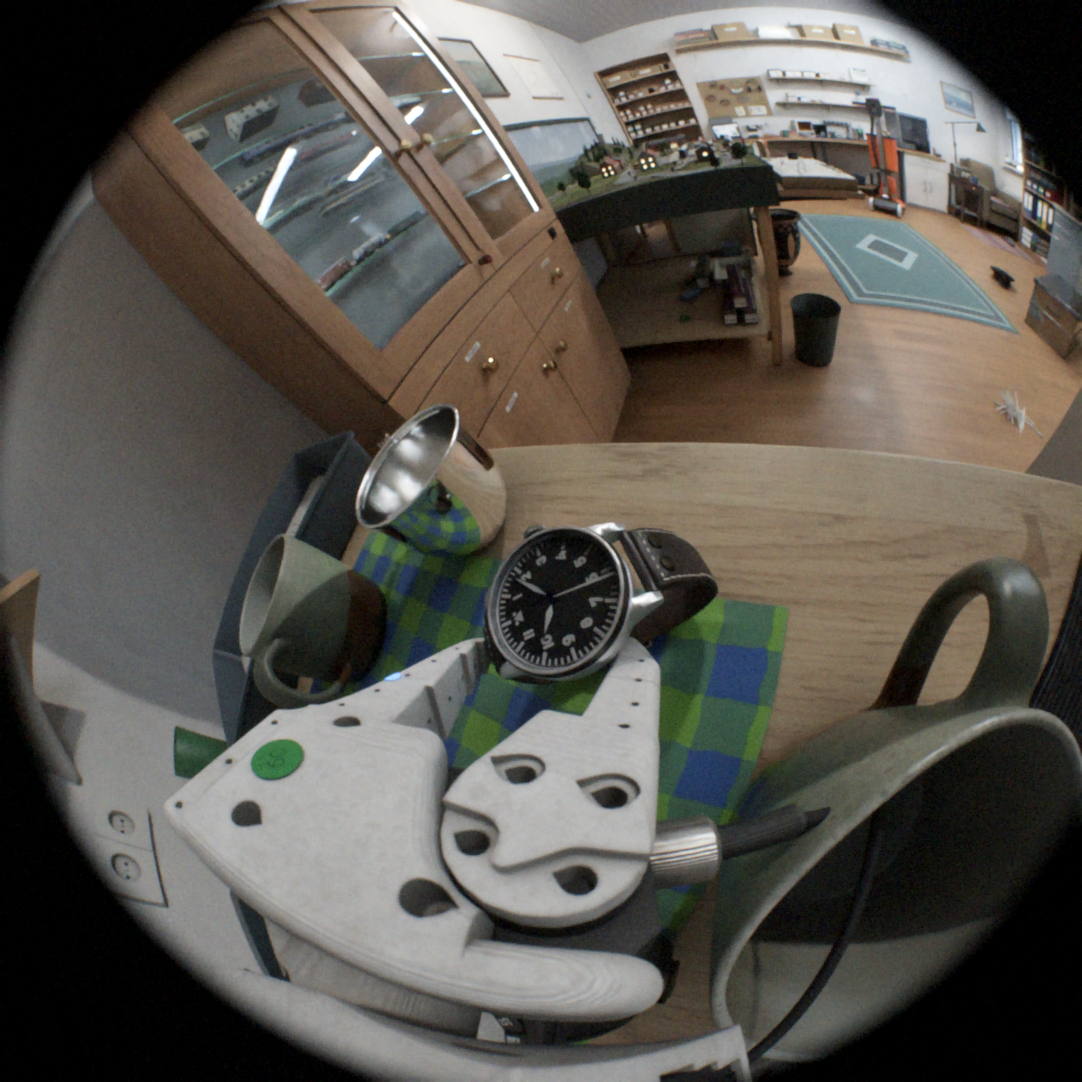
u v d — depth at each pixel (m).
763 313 1.134
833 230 1.529
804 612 0.105
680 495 0.153
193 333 0.342
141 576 0.294
